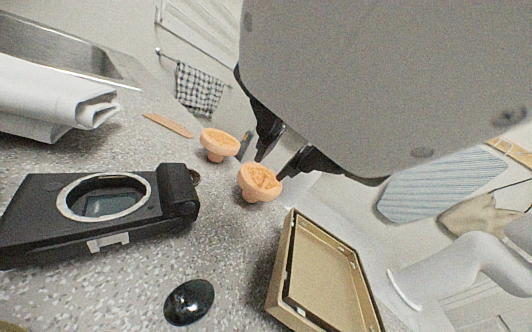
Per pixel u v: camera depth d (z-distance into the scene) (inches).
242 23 2.01
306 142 47.61
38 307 2.58
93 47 19.83
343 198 43.23
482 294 23.00
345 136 2.15
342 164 2.65
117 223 3.49
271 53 1.99
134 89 14.17
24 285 2.68
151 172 5.35
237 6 32.84
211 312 4.06
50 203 3.08
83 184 3.91
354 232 22.73
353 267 6.15
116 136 7.83
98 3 19.30
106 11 20.37
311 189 49.02
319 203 25.13
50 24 17.37
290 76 2.03
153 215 4.11
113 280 3.57
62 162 5.22
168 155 8.80
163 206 4.35
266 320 4.53
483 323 20.60
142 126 9.85
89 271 3.46
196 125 14.66
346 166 2.62
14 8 14.39
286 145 52.25
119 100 11.08
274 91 2.45
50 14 16.84
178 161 8.82
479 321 21.12
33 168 4.51
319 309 4.17
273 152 56.11
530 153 20.25
